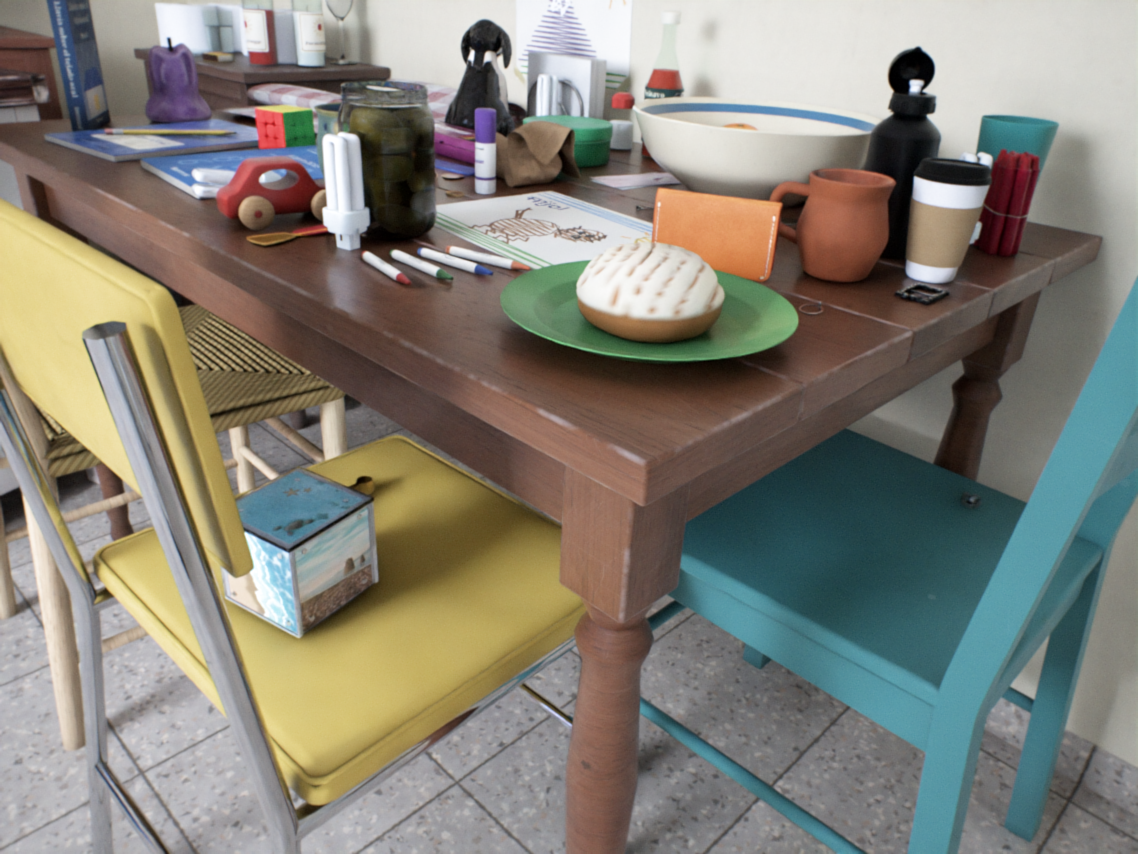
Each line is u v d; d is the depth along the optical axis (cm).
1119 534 111.0
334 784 64.2
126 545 87.7
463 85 133.9
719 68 132.5
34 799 113.1
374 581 82.0
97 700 90.6
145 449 45.8
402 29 183.0
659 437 50.8
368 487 97.2
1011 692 111.6
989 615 70.1
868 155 86.6
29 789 114.4
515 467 66.6
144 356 46.4
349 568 78.5
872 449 115.3
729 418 53.5
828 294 76.7
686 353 61.6
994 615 69.8
